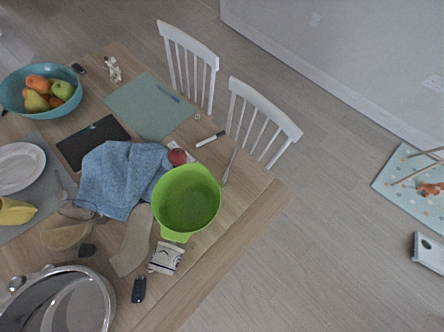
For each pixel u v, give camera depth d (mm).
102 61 900
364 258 1301
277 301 1186
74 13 2193
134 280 559
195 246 601
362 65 1552
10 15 2122
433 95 1385
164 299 544
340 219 1398
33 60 1895
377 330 1153
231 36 2161
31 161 684
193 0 2395
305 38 1725
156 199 535
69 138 726
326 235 1350
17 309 467
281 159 1573
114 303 497
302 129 1698
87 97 815
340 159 1593
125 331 514
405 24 1258
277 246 1311
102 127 750
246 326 1132
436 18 1163
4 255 577
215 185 563
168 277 565
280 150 830
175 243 557
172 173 556
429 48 1255
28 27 2066
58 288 531
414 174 1357
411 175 1373
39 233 602
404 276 1269
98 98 815
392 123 1668
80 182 649
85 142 721
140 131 754
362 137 1686
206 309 1157
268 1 1751
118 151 663
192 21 2239
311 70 1871
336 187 1494
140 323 521
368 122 1753
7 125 746
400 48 1341
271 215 647
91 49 1993
